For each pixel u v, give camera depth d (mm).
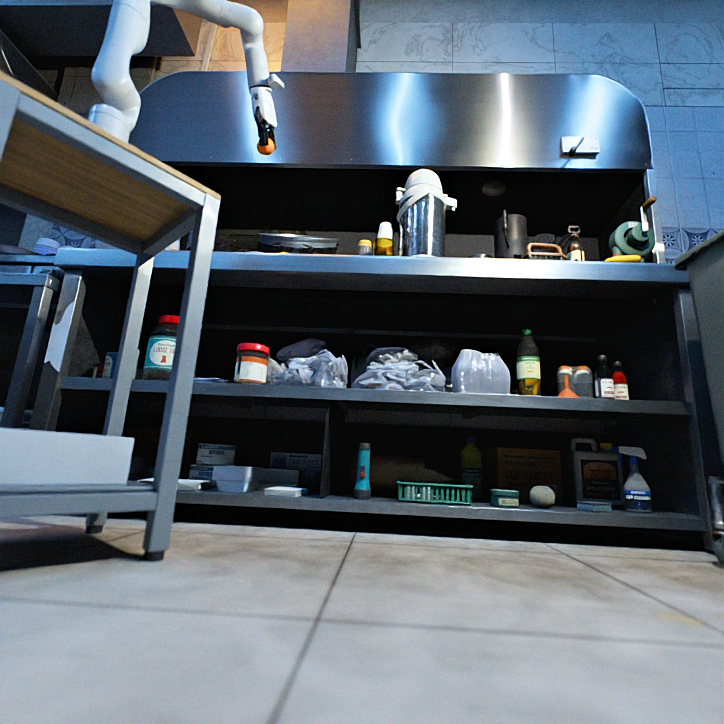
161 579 730
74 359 1572
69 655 445
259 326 2086
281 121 1814
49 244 2049
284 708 369
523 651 509
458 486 1351
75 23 2085
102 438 858
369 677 429
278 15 2549
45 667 418
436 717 366
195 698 377
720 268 1110
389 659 471
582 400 1365
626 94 1784
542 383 1935
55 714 345
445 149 1753
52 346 1456
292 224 2192
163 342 1516
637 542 1401
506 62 2406
